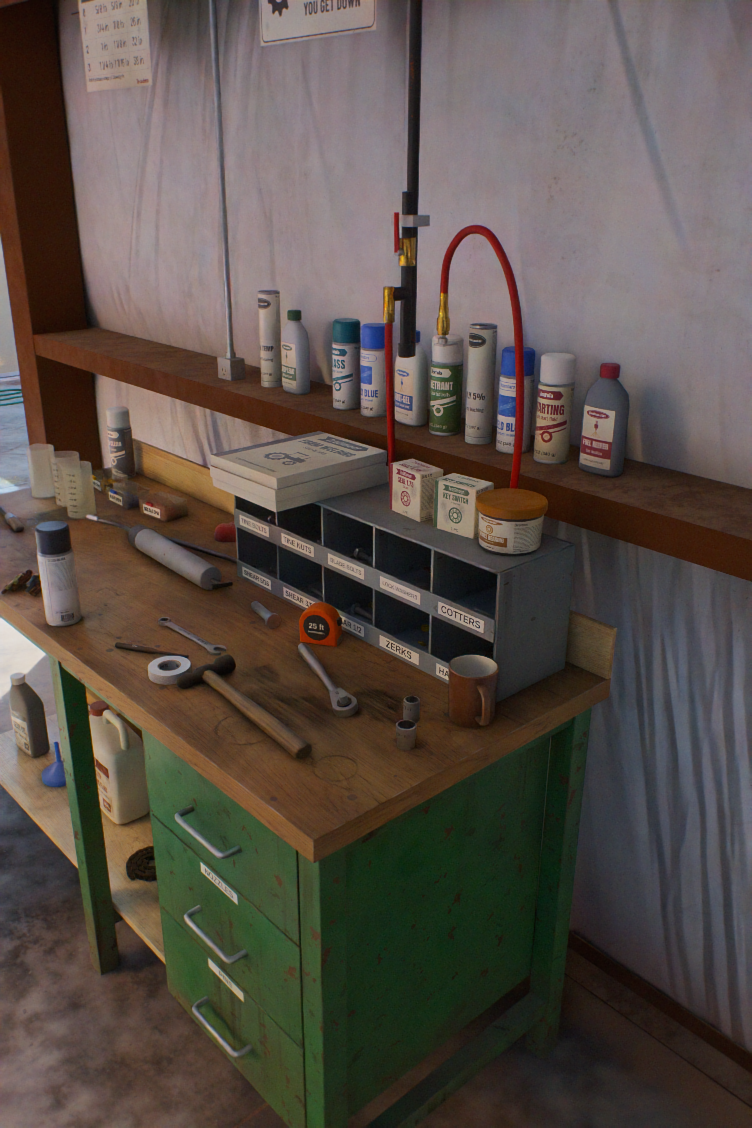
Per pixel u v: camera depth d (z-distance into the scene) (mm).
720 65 1517
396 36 2002
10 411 7419
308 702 1640
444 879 1677
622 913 2158
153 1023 2122
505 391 1864
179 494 2680
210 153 2576
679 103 1578
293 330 2336
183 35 2547
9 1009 2155
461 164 1954
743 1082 1987
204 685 1692
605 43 1655
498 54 1825
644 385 1775
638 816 2045
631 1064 2031
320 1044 1495
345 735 1545
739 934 1916
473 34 1854
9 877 2556
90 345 3037
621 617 1946
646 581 1881
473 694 1538
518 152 1847
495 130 1873
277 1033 1602
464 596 1741
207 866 1643
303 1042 1543
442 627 1724
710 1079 1998
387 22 2011
